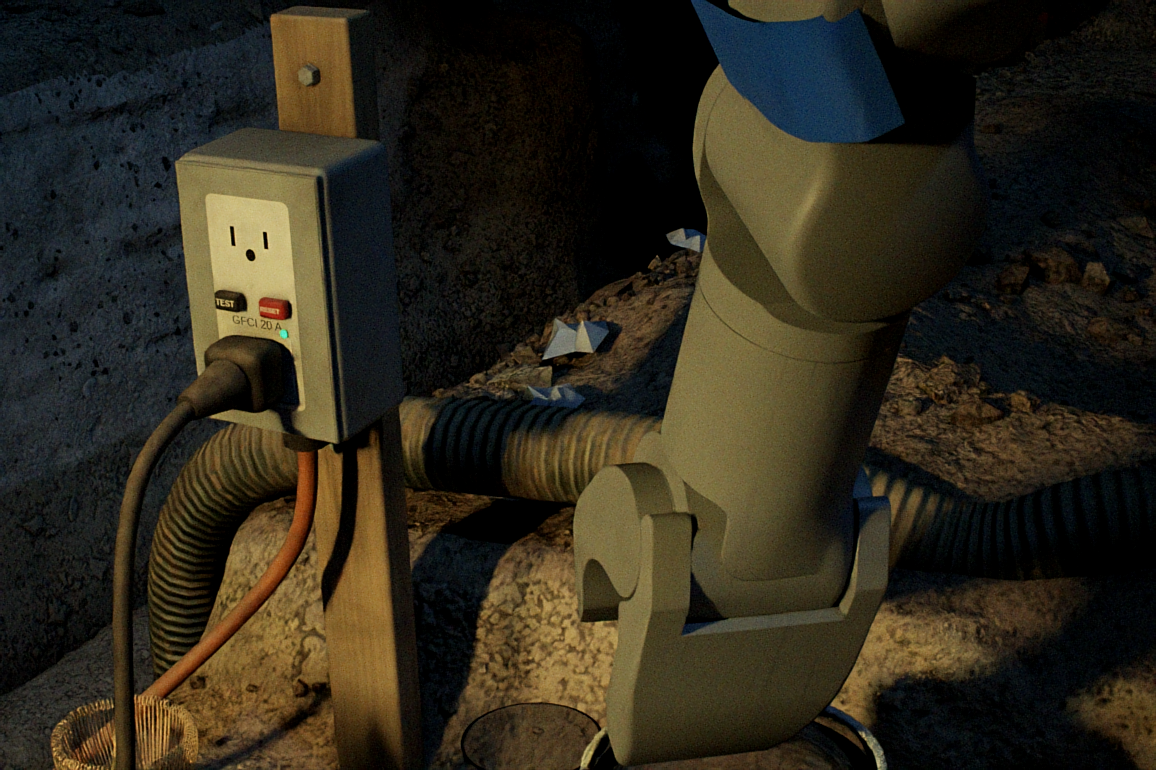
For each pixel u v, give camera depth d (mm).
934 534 871
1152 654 814
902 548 874
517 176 2362
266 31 2136
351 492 908
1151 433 927
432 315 2324
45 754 1714
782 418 581
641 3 4441
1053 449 921
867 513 629
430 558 996
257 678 1035
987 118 1539
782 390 574
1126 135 1503
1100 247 1330
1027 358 1159
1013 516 862
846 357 566
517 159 2356
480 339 2379
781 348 565
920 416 959
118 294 1972
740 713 667
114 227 1963
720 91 560
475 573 981
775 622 639
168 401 2028
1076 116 1516
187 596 1138
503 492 970
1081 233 1343
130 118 1986
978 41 496
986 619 847
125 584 774
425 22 2312
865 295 543
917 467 921
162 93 2011
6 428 1871
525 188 2371
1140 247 1351
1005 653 836
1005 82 1802
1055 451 920
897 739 858
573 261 2428
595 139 2434
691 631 633
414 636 943
